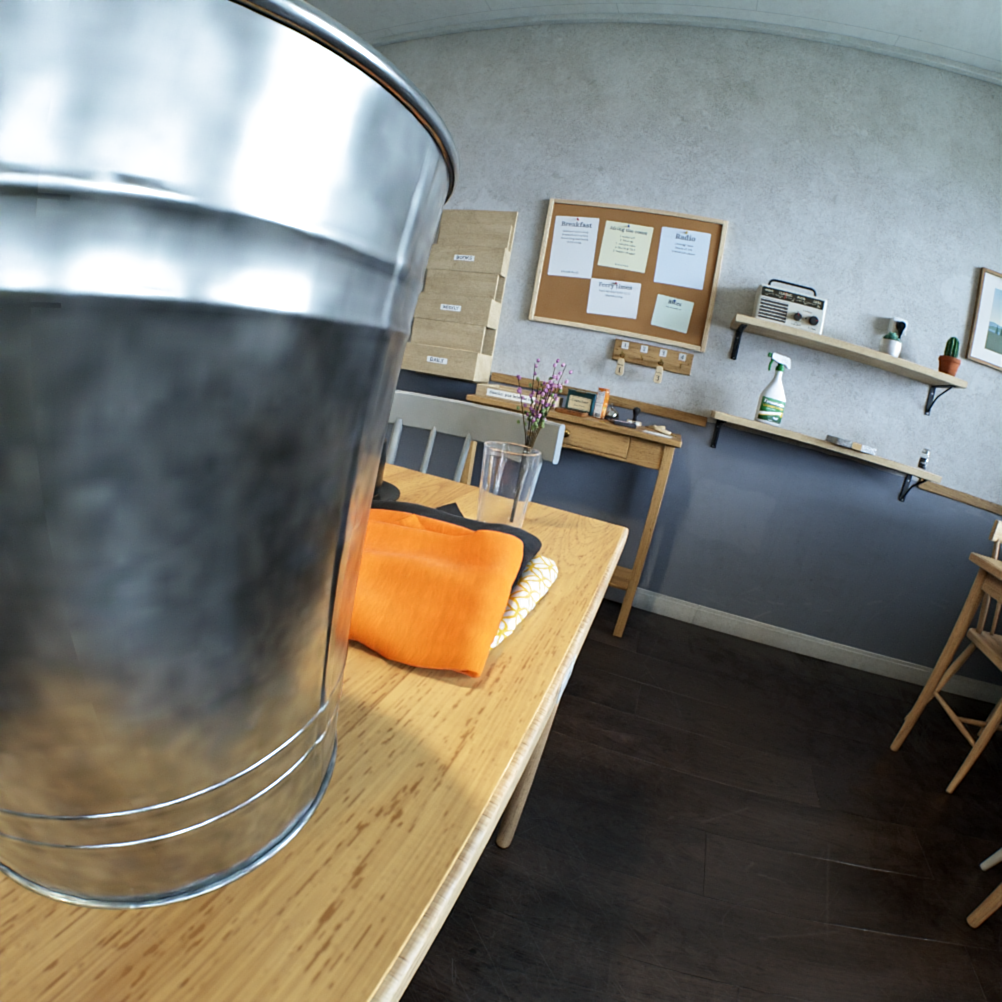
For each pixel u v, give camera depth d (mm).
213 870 136
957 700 1566
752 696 1541
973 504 1473
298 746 159
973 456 1447
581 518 715
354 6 1605
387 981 124
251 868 151
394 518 482
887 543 1661
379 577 367
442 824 198
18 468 64
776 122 1442
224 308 81
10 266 51
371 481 166
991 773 1110
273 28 59
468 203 1988
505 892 780
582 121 1719
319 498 128
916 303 1420
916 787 1084
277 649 131
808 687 1624
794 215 1525
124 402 73
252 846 149
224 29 54
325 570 143
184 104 57
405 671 307
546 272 1934
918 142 1240
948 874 767
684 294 1757
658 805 1043
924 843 874
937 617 1618
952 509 1522
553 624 402
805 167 1454
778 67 1364
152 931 114
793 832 955
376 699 275
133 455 78
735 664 1745
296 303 94
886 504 1635
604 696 1463
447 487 751
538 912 744
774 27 1288
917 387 1493
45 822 91
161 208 63
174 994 97
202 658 107
